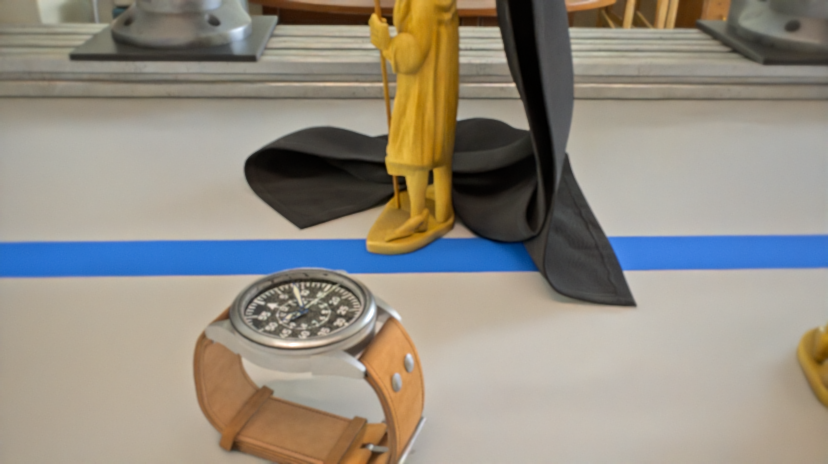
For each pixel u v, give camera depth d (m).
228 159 0.452
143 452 0.236
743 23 0.615
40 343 0.285
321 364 0.197
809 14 0.579
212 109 0.533
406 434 0.215
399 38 0.317
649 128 0.518
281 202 0.397
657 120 0.533
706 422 0.255
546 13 0.312
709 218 0.394
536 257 0.329
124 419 0.250
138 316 0.303
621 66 0.561
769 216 0.398
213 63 0.542
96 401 0.257
